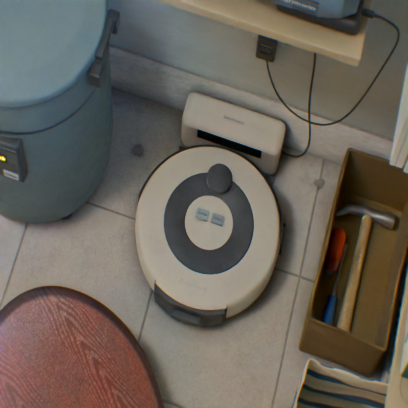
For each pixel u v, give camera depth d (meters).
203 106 2.242
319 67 2.099
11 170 1.940
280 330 2.164
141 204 2.165
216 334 2.154
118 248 2.215
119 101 2.351
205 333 2.153
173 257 2.119
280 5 1.760
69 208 2.139
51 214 2.127
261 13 1.778
